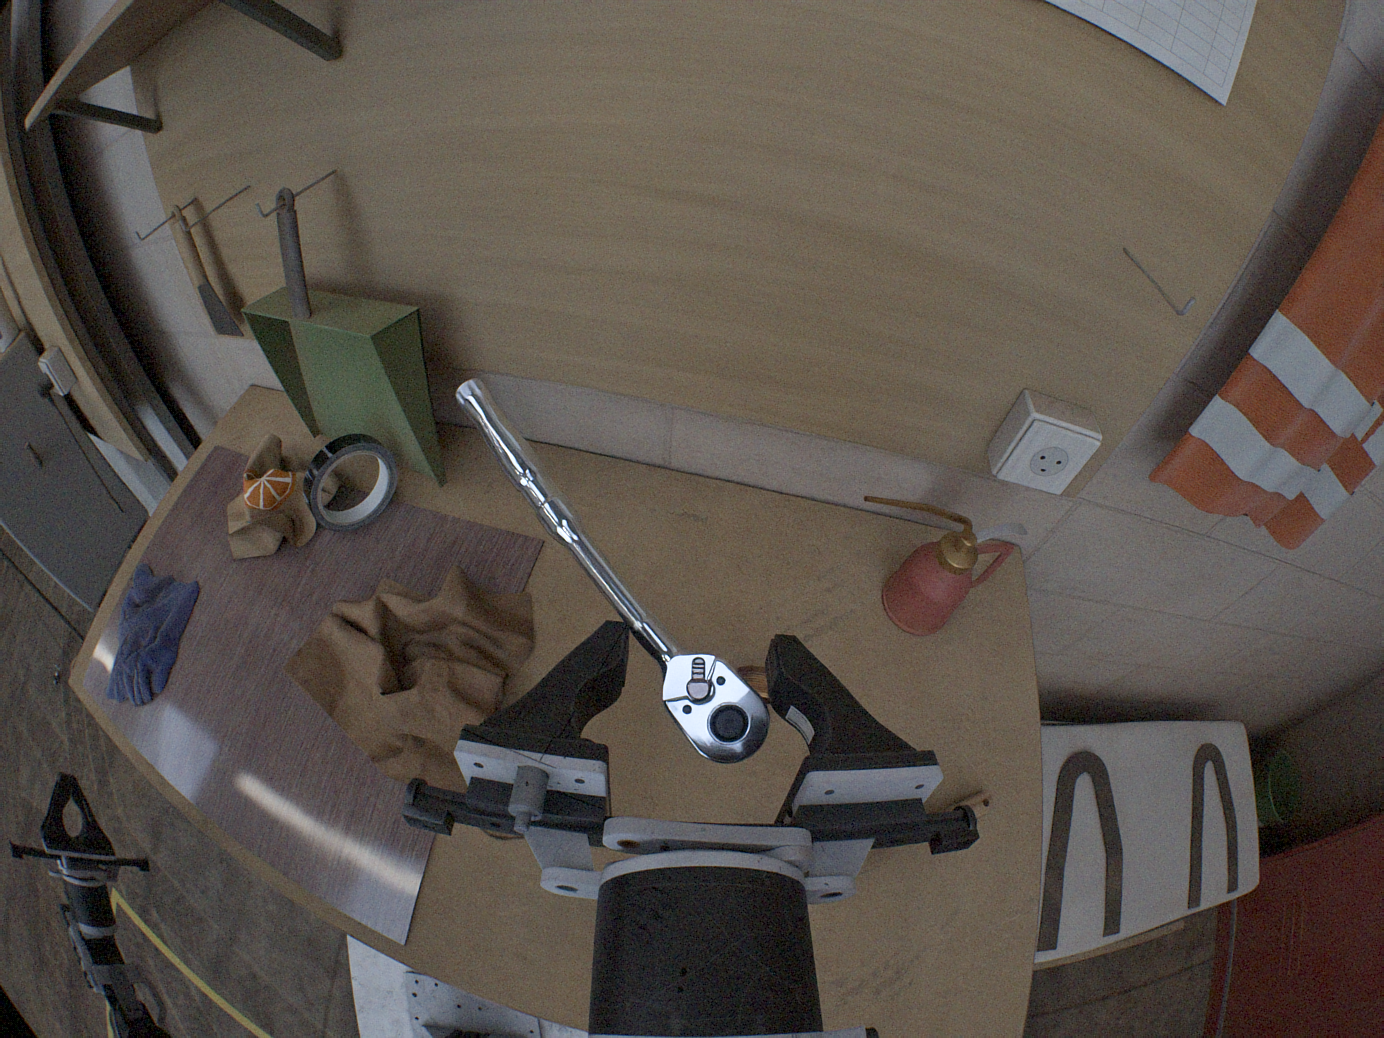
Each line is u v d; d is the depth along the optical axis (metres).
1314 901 0.533
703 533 0.588
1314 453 0.290
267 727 0.368
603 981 0.084
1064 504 0.566
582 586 0.530
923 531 0.626
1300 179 0.203
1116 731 0.857
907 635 0.538
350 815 0.344
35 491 0.385
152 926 0.500
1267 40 0.128
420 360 0.442
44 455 0.404
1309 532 0.370
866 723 0.165
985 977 0.316
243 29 0.208
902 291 0.392
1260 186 0.218
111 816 0.643
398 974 0.499
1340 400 0.244
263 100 0.278
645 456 0.637
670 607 0.529
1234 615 0.677
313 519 0.505
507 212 0.387
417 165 0.352
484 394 0.204
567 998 0.289
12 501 0.319
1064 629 0.789
